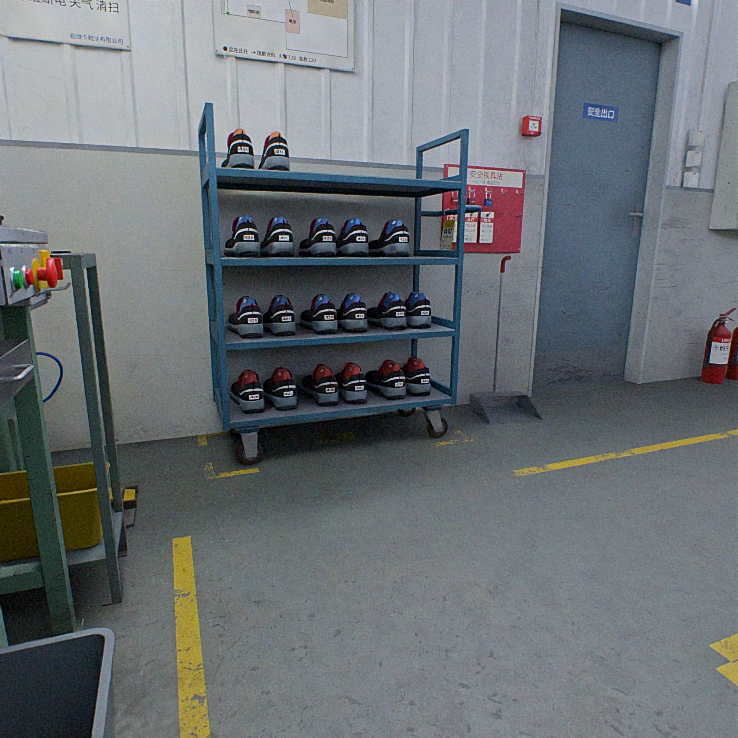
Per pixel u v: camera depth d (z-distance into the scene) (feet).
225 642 3.611
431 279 8.488
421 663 3.441
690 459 6.845
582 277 10.053
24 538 3.806
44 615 3.844
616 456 6.939
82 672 2.095
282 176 5.876
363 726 2.974
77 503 3.863
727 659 3.458
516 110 8.389
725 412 8.860
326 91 7.252
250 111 7.005
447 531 5.075
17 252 2.115
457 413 8.737
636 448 7.223
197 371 7.439
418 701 3.145
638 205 10.166
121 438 7.254
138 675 3.314
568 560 4.601
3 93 5.981
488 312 9.029
